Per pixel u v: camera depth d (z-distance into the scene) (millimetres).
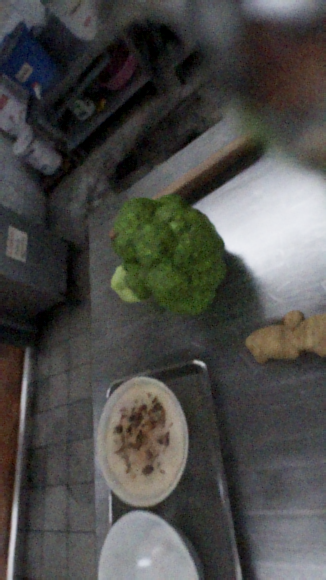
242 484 295
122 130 2250
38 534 1542
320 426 271
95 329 496
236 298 359
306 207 340
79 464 1518
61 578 1377
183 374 367
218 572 284
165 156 1847
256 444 298
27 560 1534
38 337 2085
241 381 325
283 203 359
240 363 332
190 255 295
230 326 353
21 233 1710
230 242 388
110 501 356
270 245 353
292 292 321
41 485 1636
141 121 2130
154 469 309
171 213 301
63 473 1565
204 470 320
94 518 1367
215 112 1695
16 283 1597
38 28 2113
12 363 2197
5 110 2296
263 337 301
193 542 305
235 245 382
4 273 1527
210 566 289
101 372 458
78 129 2367
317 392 280
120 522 300
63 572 1380
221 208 413
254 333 314
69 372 1780
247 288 354
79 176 2441
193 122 1784
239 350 337
